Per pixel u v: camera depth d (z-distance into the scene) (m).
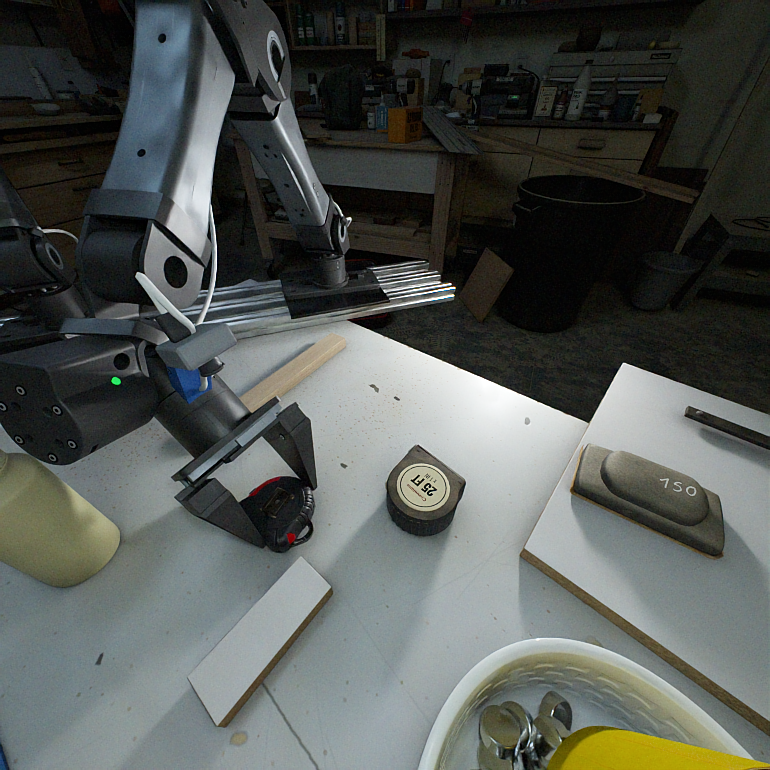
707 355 1.788
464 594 0.311
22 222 0.475
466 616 0.299
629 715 0.232
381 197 2.606
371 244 2.074
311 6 2.496
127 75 2.688
